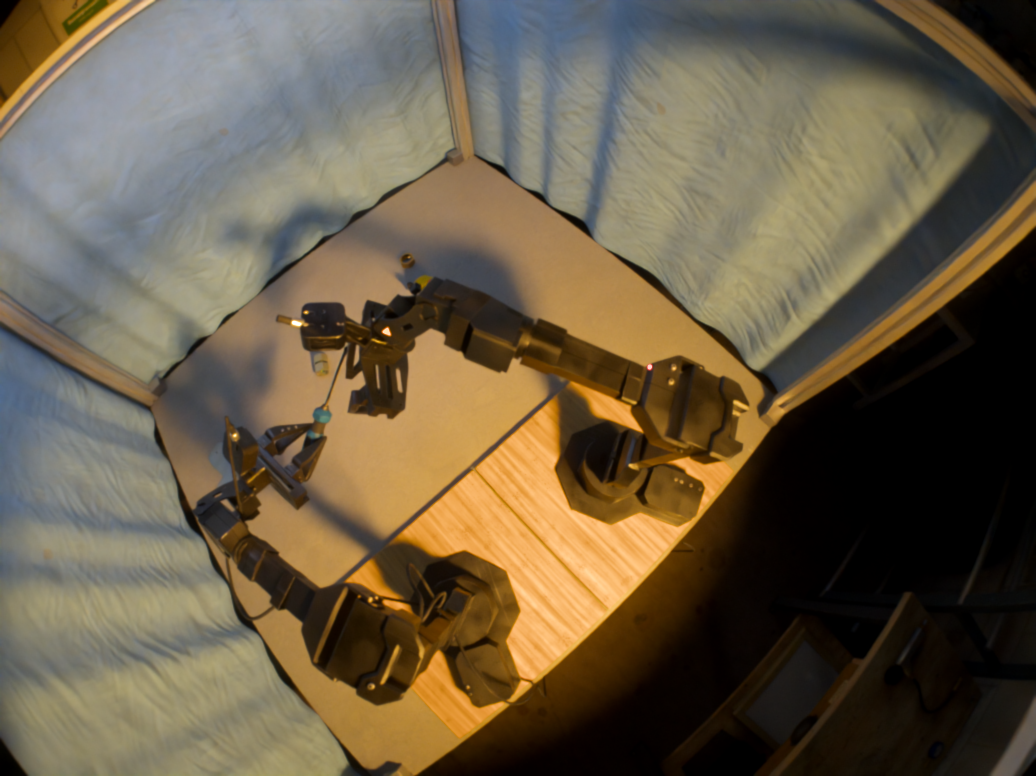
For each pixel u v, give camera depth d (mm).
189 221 771
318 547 816
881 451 1636
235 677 588
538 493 842
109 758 231
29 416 465
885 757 588
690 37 508
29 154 368
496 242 1102
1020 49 532
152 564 608
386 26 770
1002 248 301
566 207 1123
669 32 523
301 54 687
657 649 1389
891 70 323
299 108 797
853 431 1681
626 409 904
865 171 458
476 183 1193
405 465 884
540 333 427
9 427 400
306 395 948
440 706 682
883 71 332
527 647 727
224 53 564
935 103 306
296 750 542
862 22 304
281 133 794
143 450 809
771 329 826
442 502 837
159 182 654
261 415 931
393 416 472
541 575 780
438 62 940
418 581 778
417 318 414
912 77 308
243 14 534
